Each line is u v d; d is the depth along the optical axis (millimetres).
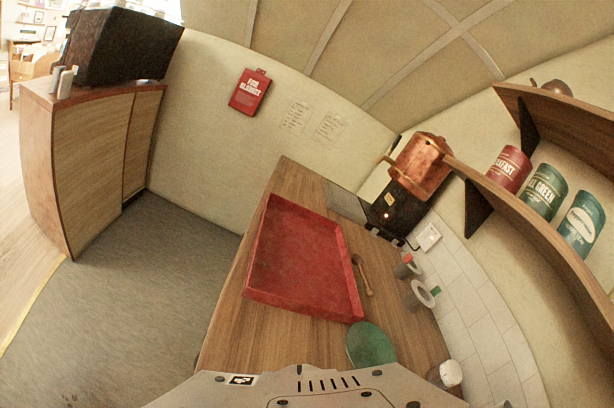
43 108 242
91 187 714
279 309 304
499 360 264
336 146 1291
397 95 934
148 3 3027
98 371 410
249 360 216
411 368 317
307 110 1171
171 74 999
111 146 762
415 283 477
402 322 423
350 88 1032
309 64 960
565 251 141
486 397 227
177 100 1099
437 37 528
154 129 1106
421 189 661
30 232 460
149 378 571
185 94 1084
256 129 1232
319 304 346
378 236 754
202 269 1229
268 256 377
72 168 521
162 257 1113
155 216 1304
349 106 1154
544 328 200
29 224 470
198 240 1389
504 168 339
